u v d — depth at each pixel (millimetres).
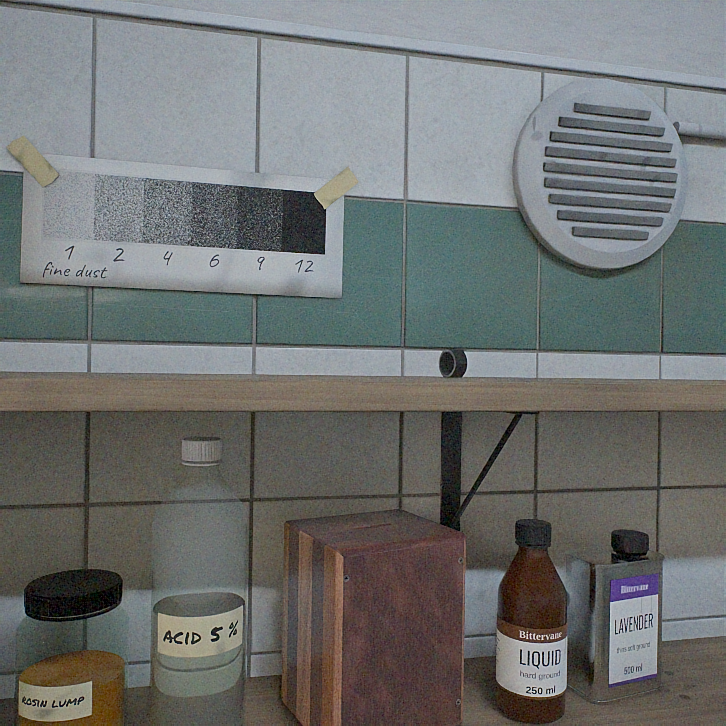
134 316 648
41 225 627
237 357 670
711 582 793
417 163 710
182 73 656
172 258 652
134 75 646
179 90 656
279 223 676
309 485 686
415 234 710
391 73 703
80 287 637
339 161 691
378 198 704
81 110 636
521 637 593
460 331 722
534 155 717
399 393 497
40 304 629
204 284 659
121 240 643
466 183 722
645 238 742
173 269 652
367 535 568
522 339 738
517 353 737
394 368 706
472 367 725
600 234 729
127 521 647
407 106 710
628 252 743
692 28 792
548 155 717
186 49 657
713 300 792
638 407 542
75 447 636
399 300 706
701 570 790
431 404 503
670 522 780
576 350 753
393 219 704
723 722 601
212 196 661
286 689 605
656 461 776
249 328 672
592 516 758
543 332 743
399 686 549
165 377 512
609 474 762
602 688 629
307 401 482
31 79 626
